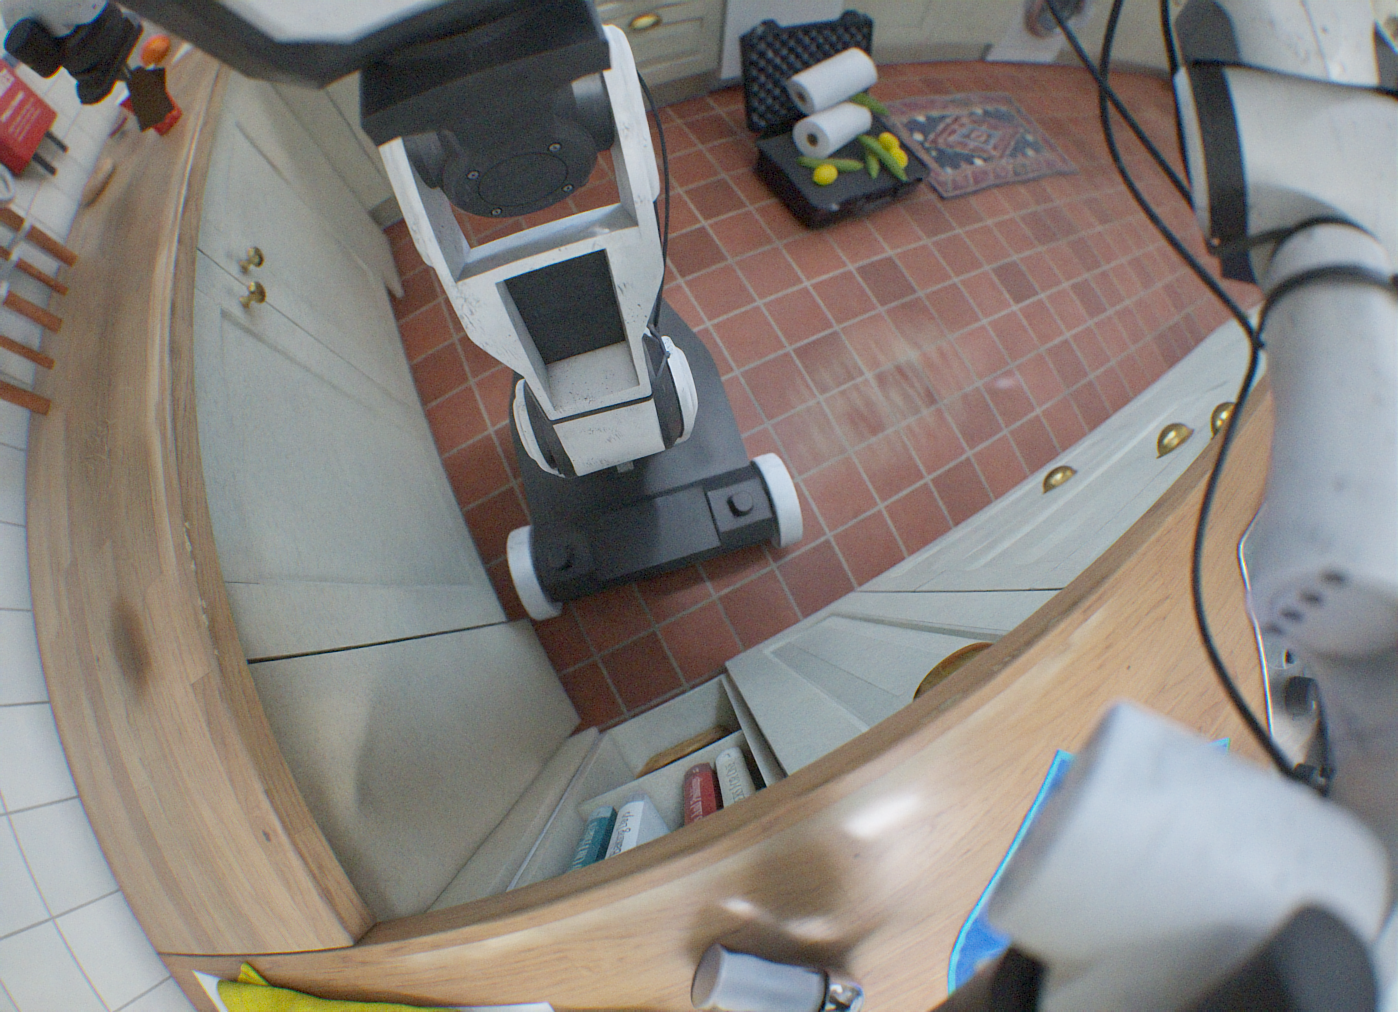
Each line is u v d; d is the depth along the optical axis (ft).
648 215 1.037
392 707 1.582
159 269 0.960
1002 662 0.846
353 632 1.570
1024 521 2.311
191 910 0.666
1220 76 0.219
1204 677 0.805
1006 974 0.280
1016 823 0.767
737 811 0.855
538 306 1.322
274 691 1.056
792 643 2.766
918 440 3.985
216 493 1.115
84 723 0.732
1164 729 0.243
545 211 4.301
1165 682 0.807
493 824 1.754
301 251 2.201
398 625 1.906
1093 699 0.805
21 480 0.819
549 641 3.713
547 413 1.520
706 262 4.212
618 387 1.535
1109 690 0.807
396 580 2.114
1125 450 2.280
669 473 3.344
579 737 2.993
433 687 1.940
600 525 3.215
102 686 0.759
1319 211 0.192
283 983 0.653
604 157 4.418
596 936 0.732
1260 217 0.276
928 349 4.117
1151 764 0.219
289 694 1.110
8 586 0.670
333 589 1.565
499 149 0.778
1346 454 0.171
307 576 1.474
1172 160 4.937
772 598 3.782
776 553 3.833
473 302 1.083
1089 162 4.697
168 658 0.787
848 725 1.298
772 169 4.112
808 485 3.915
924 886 0.750
